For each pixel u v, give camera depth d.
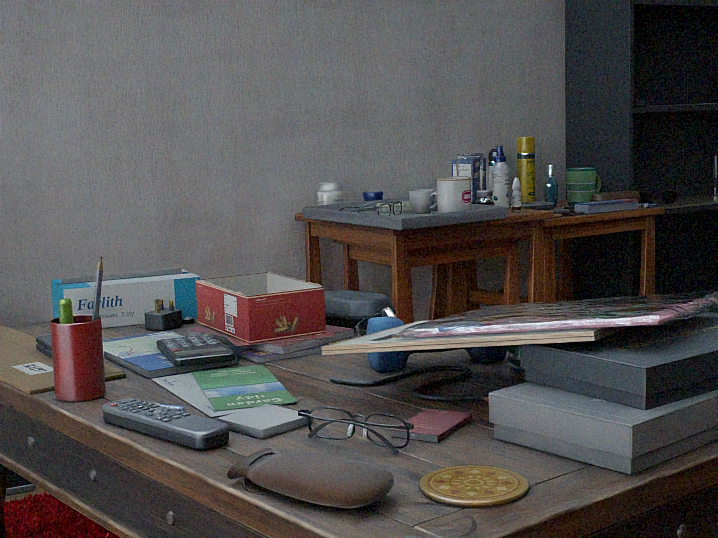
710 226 3.924
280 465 1.026
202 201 2.924
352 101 3.128
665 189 3.788
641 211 3.146
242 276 1.771
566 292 3.518
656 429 1.057
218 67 2.906
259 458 1.060
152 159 2.839
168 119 2.850
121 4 2.753
